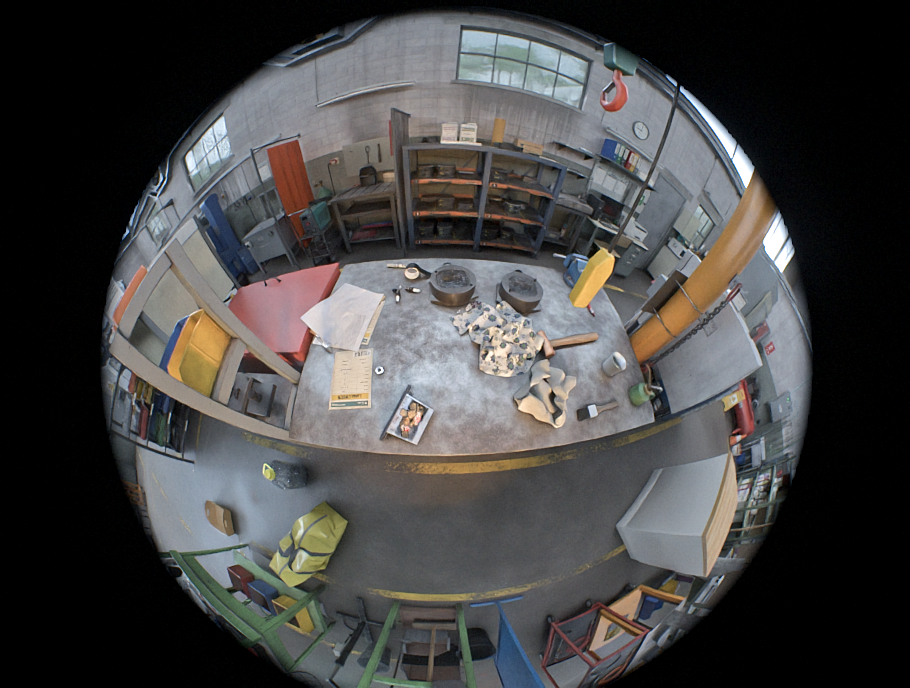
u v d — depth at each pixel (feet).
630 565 2.436
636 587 1.739
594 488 3.912
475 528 3.533
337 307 2.404
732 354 1.091
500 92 2.618
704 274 1.088
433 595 2.565
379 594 2.409
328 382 1.955
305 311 2.253
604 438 4.559
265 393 1.671
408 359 2.142
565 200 5.802
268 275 7.169
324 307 2.372
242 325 1.100
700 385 1.821
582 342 2.406
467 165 5.931
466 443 1.782
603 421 1.914
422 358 2.157
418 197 7.019
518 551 3.227
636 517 2.920
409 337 2.270
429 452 1.725
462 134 4.243
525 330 2.322
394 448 1.716
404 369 2.087
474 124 3.889
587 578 2.555
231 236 5.100
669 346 2.633
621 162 3.693
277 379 2.033
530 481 4.075
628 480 3.921
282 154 2.830
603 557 2.838
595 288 1.638
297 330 2.106
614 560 2.698
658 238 7.073
